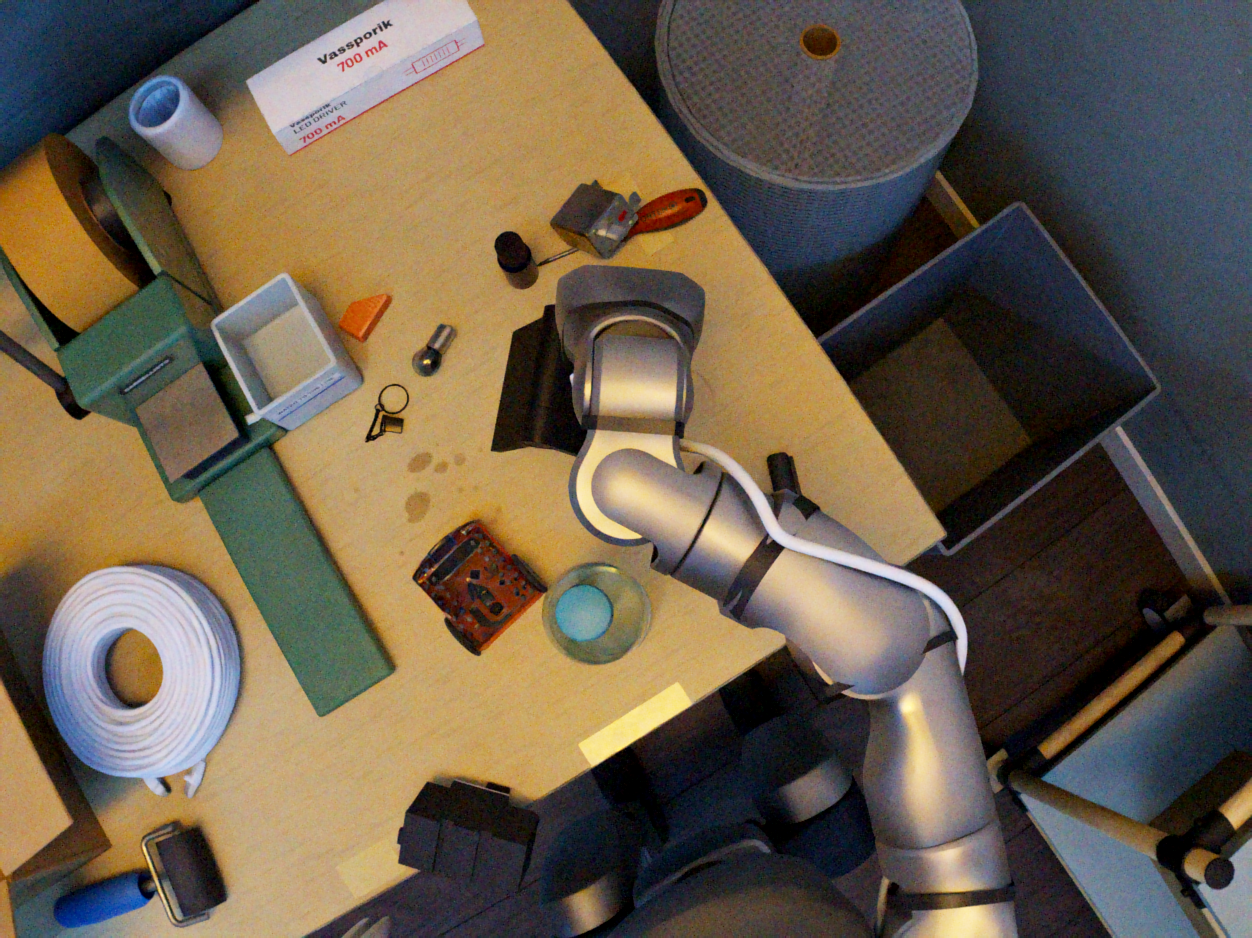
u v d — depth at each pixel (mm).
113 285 700
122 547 807
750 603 480
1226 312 1126
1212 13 863
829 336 1229
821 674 485
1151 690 1347
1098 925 1501
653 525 477
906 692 488
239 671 769
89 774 779
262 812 767
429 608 785
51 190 656
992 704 1570
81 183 707
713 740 1589
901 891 526
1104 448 1619
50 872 690
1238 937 794
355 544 796
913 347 1663
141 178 794
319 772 770
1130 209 1197
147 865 742
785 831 889
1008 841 1536
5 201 657
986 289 1465
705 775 1581
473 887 1573
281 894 756
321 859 759
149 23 843
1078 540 1602
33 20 751
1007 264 1364
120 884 733
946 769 477
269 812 767
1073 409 1435
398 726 772
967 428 1637
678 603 775
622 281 572
